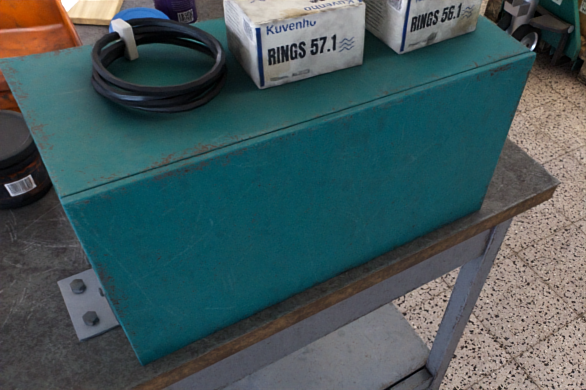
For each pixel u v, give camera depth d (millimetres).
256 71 464
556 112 2422
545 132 2316
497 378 1532
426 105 519
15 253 621
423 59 535
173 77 473
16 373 530
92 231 396
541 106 2440
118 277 443
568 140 2296
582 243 1912
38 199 673
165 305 502
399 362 1288
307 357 1271
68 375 534
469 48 559
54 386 526
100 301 587
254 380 1221
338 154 494
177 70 480
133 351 558
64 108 431
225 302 553
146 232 427
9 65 458
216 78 447
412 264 710
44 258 620
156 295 485
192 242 465
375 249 655
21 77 450
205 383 683
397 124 514
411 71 519
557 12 2539
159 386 563
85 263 622
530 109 2416
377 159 533
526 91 2507
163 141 418
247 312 589
